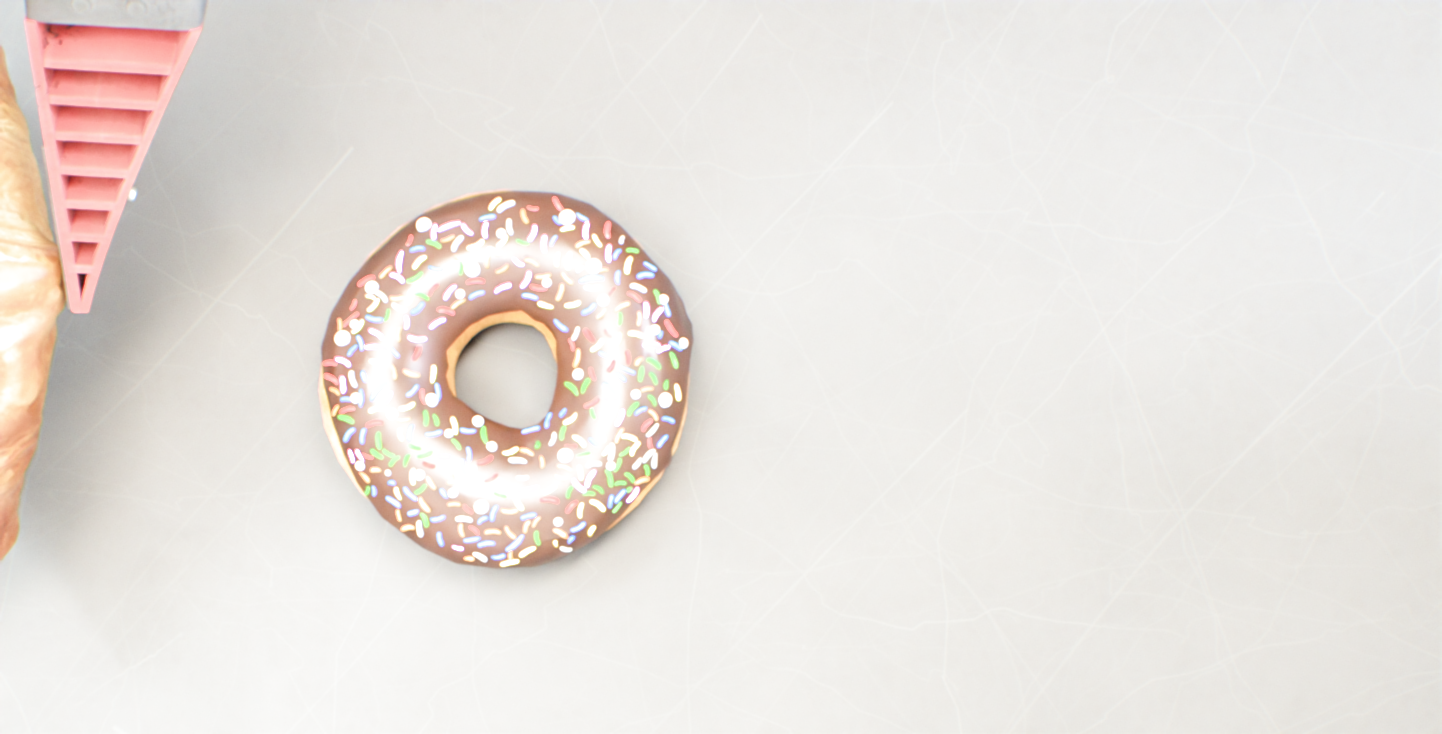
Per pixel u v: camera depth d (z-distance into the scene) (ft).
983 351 3.008
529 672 2.997
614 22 3.018
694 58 3.017
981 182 3.013
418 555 3.001
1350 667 2.997
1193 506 3.002
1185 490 3.003
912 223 3.012
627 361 2.851
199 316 3.009
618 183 3.013
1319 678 2.997
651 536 3.001
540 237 2.850
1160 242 3.011
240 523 3.002
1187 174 3.013
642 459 2.872
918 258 3.011
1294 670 2.997
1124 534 3.002
